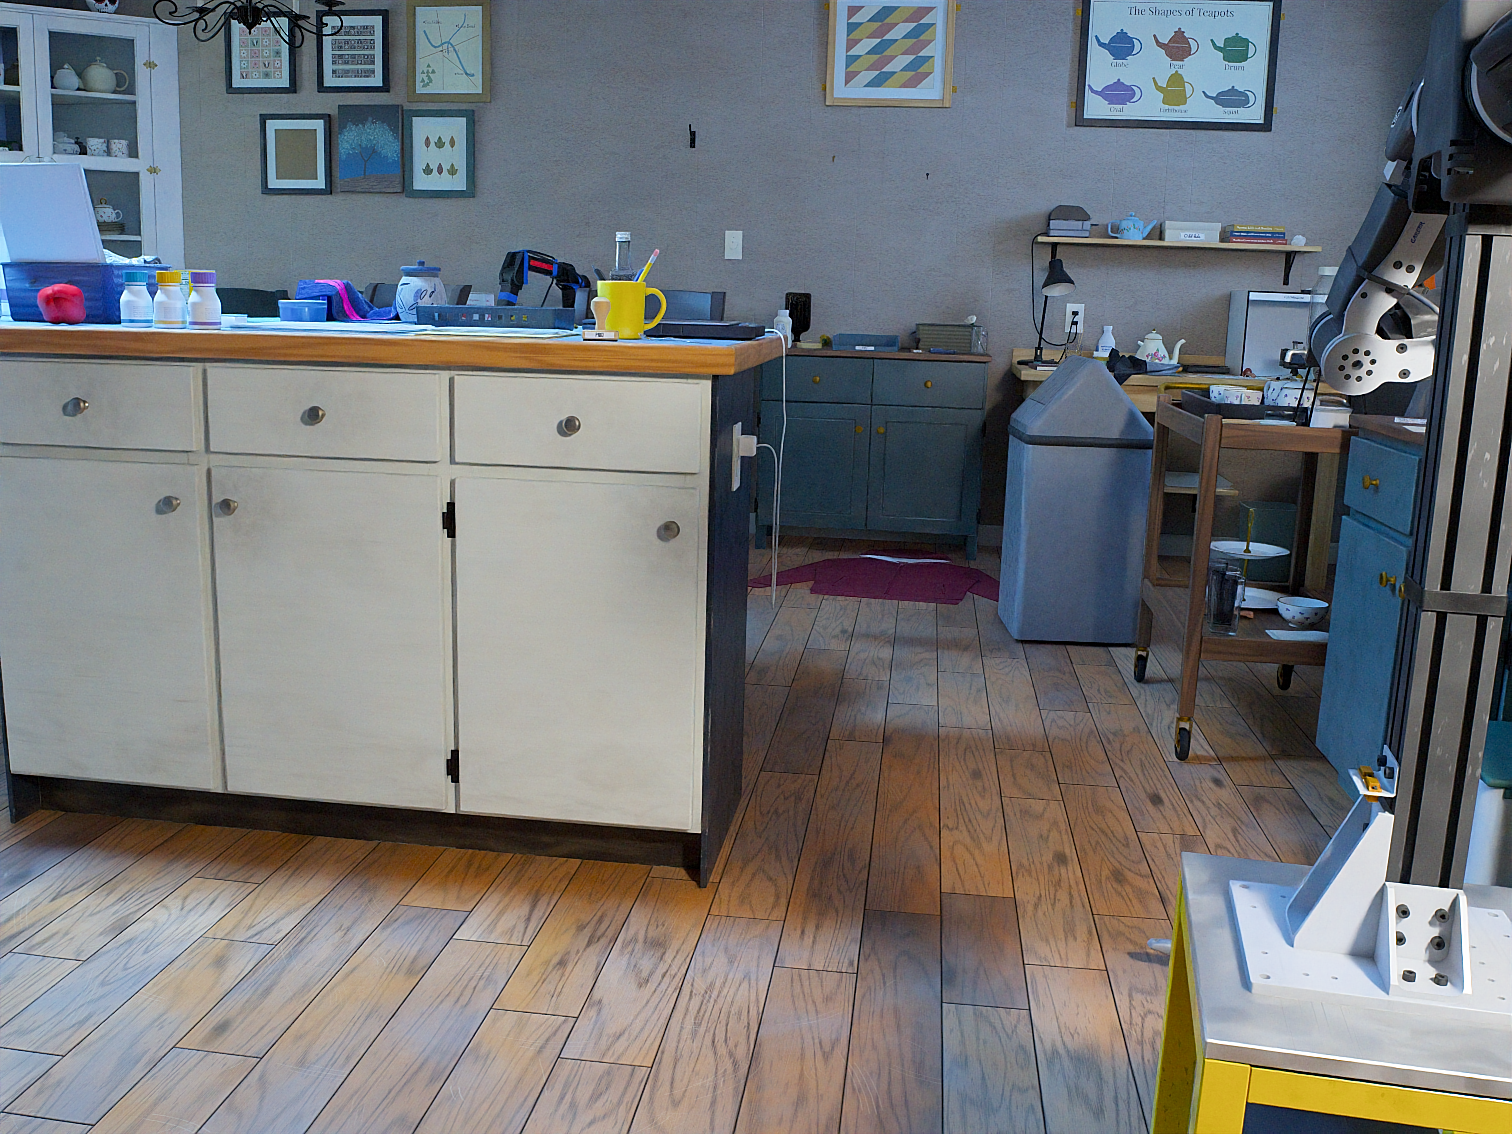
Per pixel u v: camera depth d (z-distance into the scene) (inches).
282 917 84.29
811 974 79.53
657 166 217.43
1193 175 207.21
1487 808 68.94
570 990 76.79
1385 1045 38.43
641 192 218.54
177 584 90.62
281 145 224.25
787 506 209.68
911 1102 66.88
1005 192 211.31
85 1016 71.75
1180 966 51.77
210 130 225.68
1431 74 39.78
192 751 92.87
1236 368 202.78
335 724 91.05
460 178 221.32
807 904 88.79
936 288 215.47
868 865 95.23
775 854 96.65
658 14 212.88
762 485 209.56
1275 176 205.66
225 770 93.70
